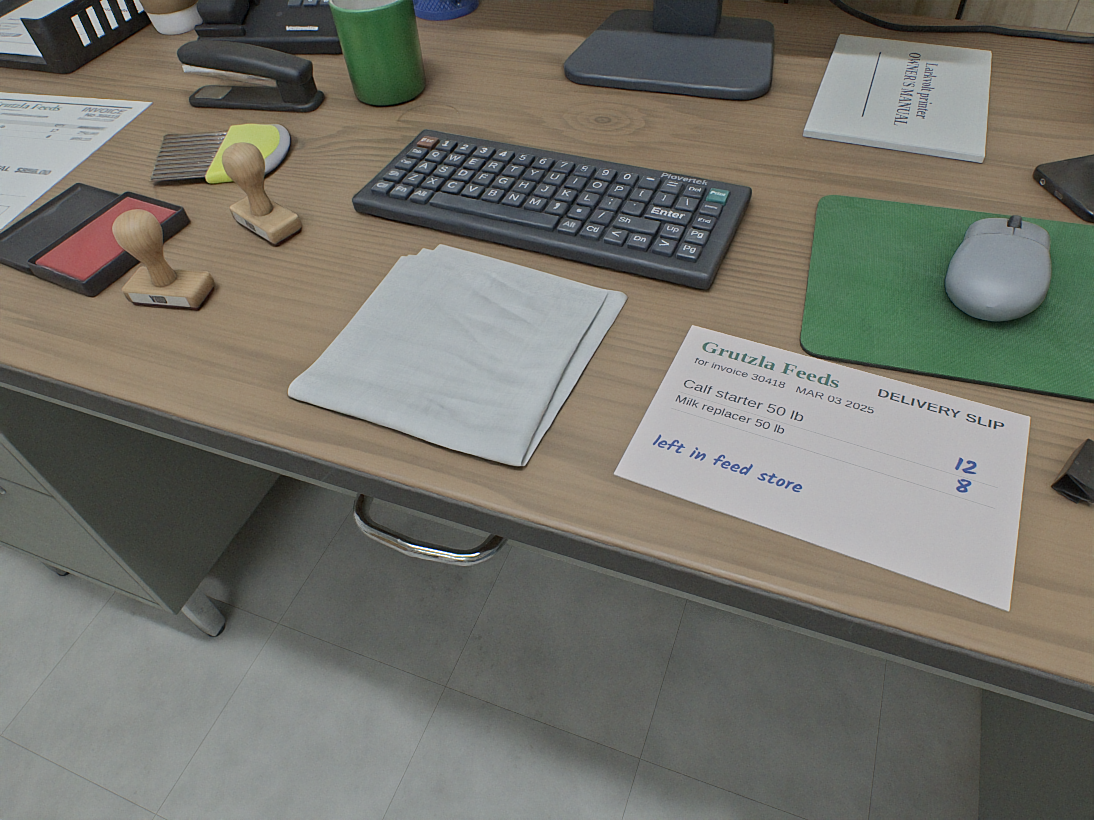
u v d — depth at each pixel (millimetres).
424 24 895
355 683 1145
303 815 1027
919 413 460
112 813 1042
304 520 1347
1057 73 730
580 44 832
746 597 403
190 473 1041
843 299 528
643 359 507
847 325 511
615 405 482
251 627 1216
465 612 1211
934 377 481
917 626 374
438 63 823
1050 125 668
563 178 621
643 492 437
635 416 475
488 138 710
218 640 1205
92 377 529
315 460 472
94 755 1096
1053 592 381
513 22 882
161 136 755
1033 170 624
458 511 450
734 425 463
